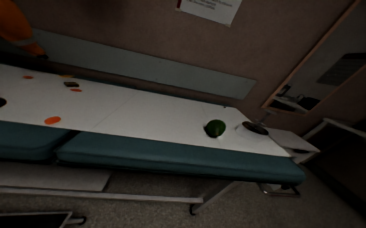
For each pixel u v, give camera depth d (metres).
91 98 0.501
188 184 0.857
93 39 0.669
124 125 0.381
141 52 0.715
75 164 0.273
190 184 0.860
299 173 0.360
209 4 0.591
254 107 0.980
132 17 0.615
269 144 0.473
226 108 0.796
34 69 0.673
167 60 0.735
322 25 0.654
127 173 0.833
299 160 0.906
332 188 1.131
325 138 1.242
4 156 0.250
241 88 0.861
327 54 0.731
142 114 0.472
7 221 0.396
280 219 0.776
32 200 0.598
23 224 0.399
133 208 0.658
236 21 0.635
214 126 0.415
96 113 0.408
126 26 0.637
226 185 0.472
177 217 0.665
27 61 0.730
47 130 0.294
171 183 0.836
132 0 0.577
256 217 0.755
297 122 1.094
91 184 0.546
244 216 0.745
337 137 1.209
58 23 0.623
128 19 0.620
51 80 0.583
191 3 0.587
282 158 0.408
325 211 0.900
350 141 1.122
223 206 0.772
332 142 1.197
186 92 0.883
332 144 1.193
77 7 0.587
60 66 0.752
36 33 0.638
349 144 1.122
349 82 0.864
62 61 0.724
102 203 0.648
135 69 0.763
